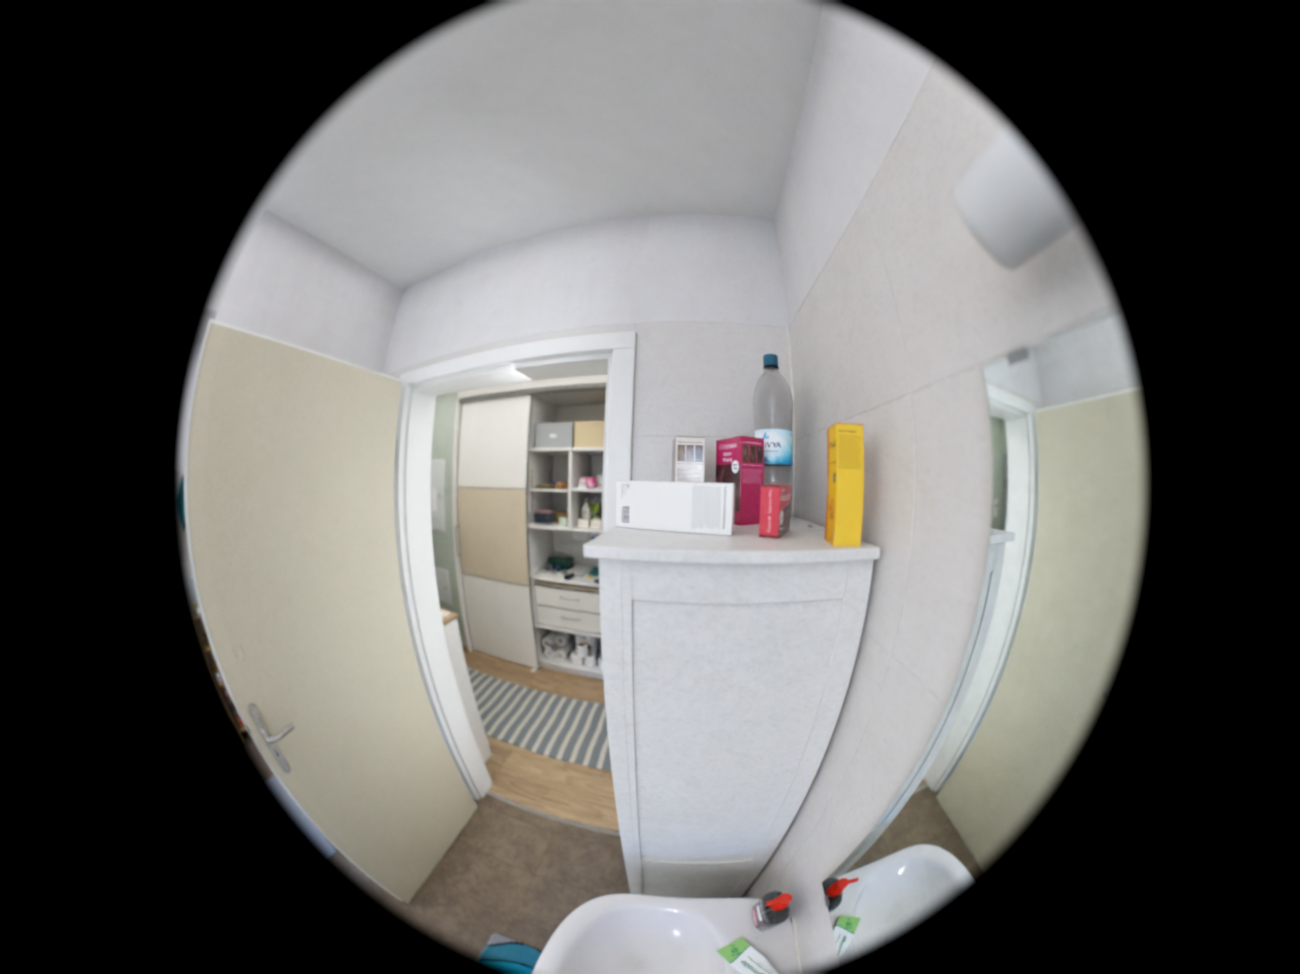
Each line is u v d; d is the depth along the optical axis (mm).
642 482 500
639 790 386
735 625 370
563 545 2948
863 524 400
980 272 119
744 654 369
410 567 891
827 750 359
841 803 250
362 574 639
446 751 813
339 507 563
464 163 417
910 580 269
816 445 603
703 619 374
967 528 184
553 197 661
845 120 201
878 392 350
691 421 776
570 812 996
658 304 791
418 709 749
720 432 770
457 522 2477
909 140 111
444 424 2433
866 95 118
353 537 617
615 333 778
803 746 359
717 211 753
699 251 778
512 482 2413
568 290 817
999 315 114
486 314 846
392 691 648
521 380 958
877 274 295
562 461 2940
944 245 152
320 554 471
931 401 237
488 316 845
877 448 363
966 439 187
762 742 366
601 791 1192
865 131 177
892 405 318
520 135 391
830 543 372
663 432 783
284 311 308
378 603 692
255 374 196
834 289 439
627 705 380
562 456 2940
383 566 743
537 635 2499
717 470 638
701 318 780
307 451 430
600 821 967
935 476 238
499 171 497
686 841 380
